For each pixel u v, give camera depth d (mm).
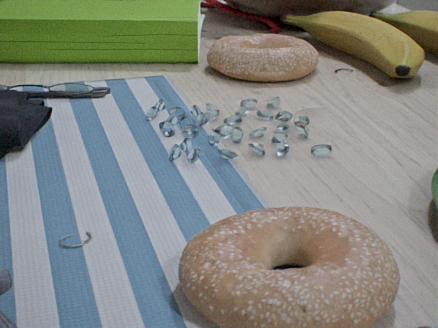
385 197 378
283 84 553
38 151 427
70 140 443
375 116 489
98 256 320
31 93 513
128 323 275
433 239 338
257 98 523
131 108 497
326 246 289
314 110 500
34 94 512
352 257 275
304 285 257
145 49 594
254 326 256
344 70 588
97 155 422
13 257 319
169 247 327
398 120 483
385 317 282
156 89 535
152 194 376
